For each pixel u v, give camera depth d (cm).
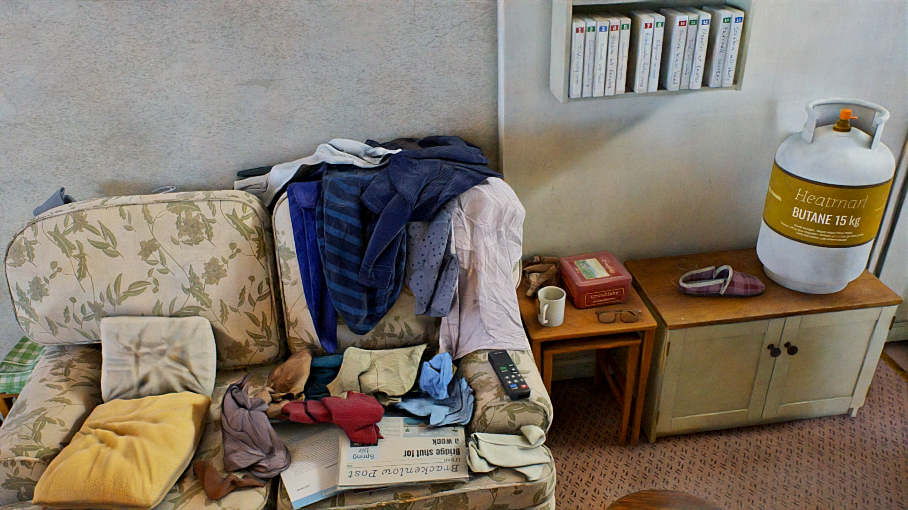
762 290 215.4
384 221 177.7
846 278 209.4
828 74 215.3
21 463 157.1
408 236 183.4
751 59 209.5
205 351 180.2
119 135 203.6
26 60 190.2
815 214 200.7
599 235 233.4
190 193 185.2
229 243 182.5
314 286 182.4
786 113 220.1
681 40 187.1
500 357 175.9
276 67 199.9
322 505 156.1
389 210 177.9
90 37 189.4
